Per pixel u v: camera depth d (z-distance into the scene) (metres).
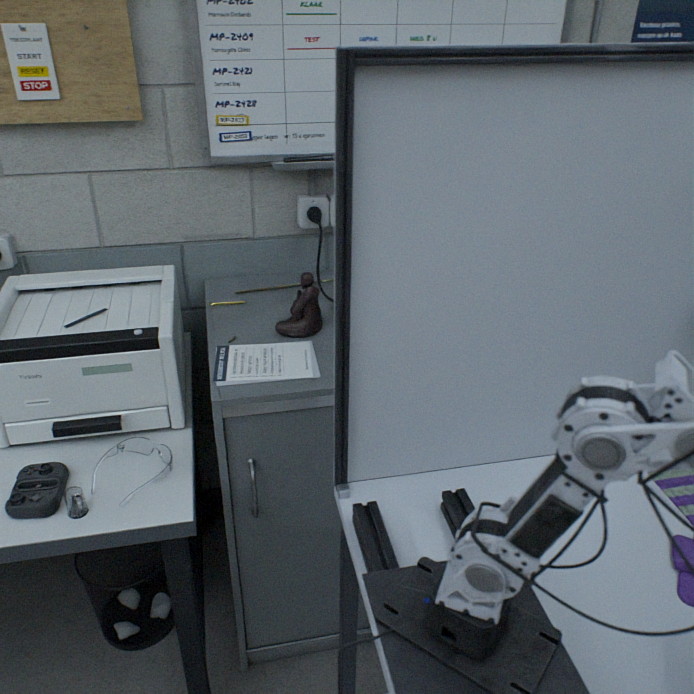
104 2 1.430
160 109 1.595
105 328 1.449
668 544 1.048
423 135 0.876
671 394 0.570
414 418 1.120
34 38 1.430
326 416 1.415
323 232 1.842
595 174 0.959
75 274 1.619
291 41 1.548
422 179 0.907
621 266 1.051
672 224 1.031
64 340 1.343
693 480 1.173
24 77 1.463
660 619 0.928
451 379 1.094
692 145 0.968
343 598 1.255
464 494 1.082
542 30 1.655
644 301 1.096
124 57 1.491
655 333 1.137
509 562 0.723
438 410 1.122
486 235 0.972
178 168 1.673
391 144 0.873
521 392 1.141
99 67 1.491
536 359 1.111
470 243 0.973
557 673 0.806
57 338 1.349
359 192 0.898
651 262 1.059
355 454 1.133
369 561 0.964
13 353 1.315
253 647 1.752
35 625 1.896
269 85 1.587
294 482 1.490
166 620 1.844
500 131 0.896
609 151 0.945
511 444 1.199
